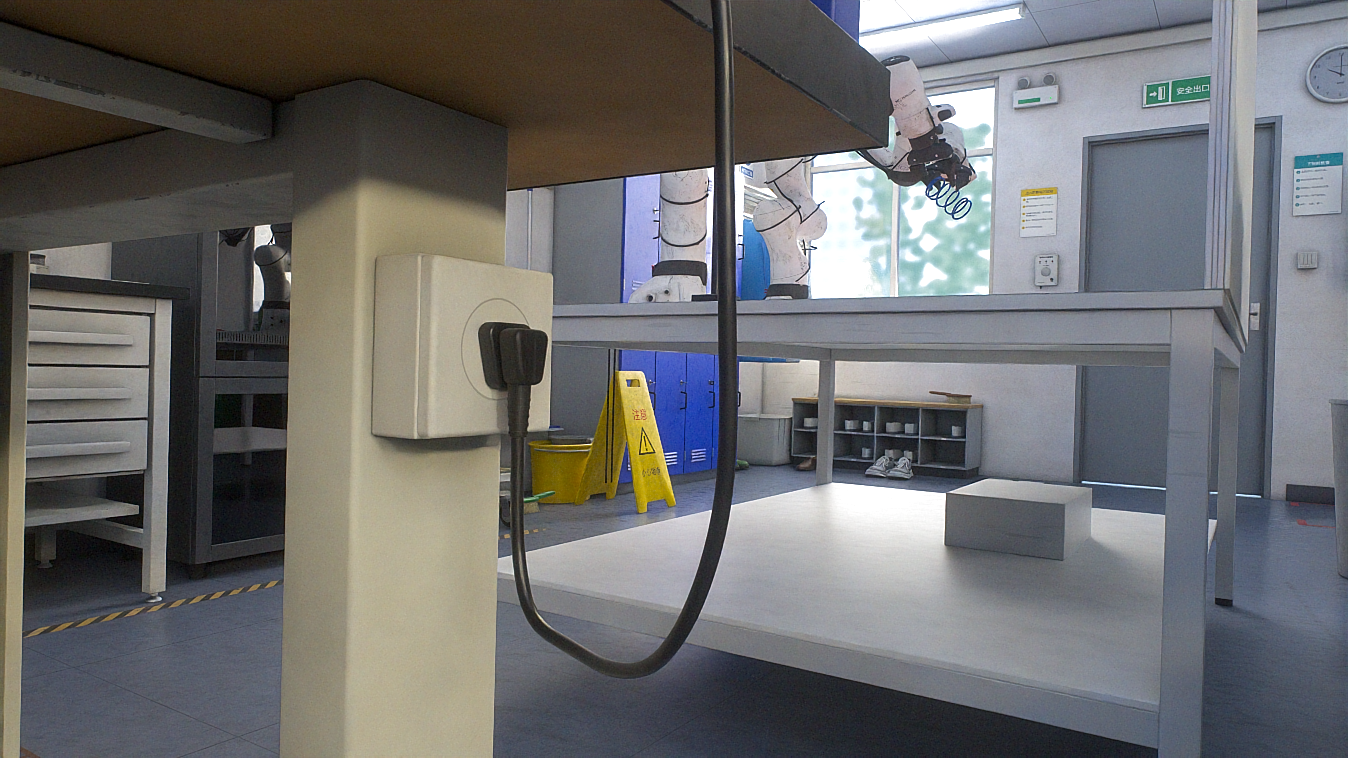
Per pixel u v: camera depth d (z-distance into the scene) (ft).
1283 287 16.002
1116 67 17.493
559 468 13.323
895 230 20.037
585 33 1.176
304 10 1.124
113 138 1.814
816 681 5.937
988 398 18.755
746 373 20.909
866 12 16.675
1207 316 3.473
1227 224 3.412
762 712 5.371
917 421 19.539
